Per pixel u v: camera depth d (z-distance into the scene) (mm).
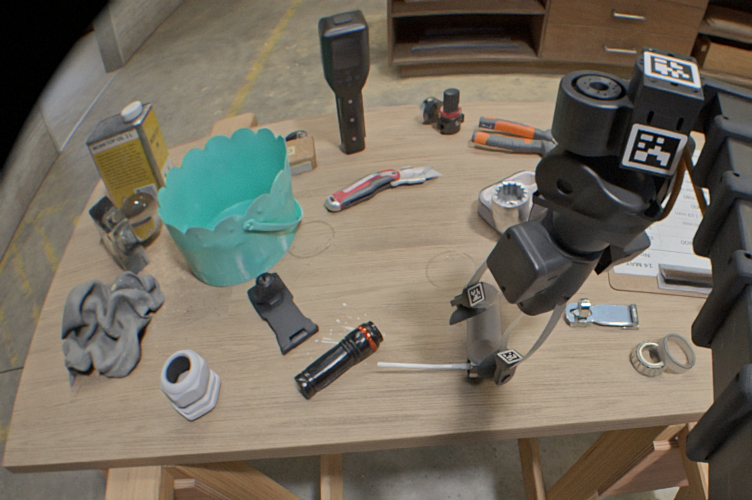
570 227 344
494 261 386
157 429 506
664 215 339
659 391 627
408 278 644
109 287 546
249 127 790
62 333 486
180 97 1820
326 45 542
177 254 611
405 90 1927
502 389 598
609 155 317
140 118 502
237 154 596
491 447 1325
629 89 267
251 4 2339
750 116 271
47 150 1476
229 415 531
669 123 262
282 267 625
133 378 525
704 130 300
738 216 222
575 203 330
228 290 599
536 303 428
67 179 1525
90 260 585
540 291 400
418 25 2034
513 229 354
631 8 1774
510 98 1974
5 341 1162
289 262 630
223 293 596
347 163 722
